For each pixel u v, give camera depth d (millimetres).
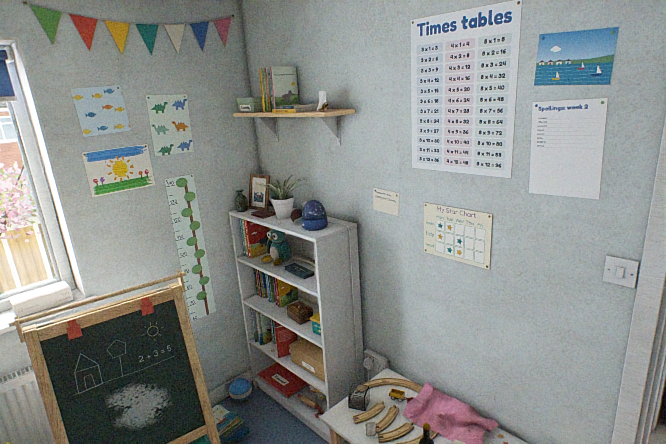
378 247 2043
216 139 2384
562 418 1572
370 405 1935
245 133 2503
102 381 1654
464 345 1816
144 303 1724
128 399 1701
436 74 1587
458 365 1868
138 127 2091
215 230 2481
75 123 1907
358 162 1996
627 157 1219
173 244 2321
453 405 1837
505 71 1403
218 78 2328
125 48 1990
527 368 1624
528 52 1339
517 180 1468
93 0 1870
